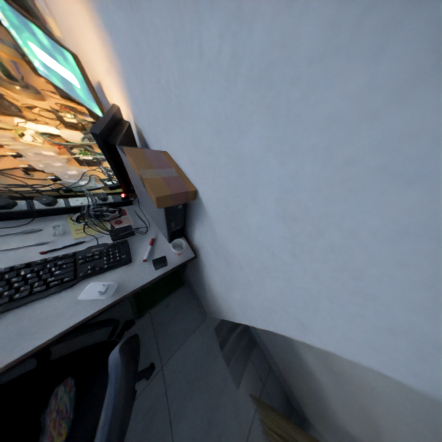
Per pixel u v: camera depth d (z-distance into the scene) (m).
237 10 0.195
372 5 0.128
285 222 0.220
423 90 0.119
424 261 0.141
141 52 0.424
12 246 0.528
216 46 0.228
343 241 0.172
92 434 0.554
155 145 0.635
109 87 0.891
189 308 1.156
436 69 0.116
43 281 0.471
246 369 1.069
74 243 0.560
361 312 0.191
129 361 0.321
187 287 1.248
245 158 0.241
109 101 1.072
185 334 1.055
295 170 0.183
